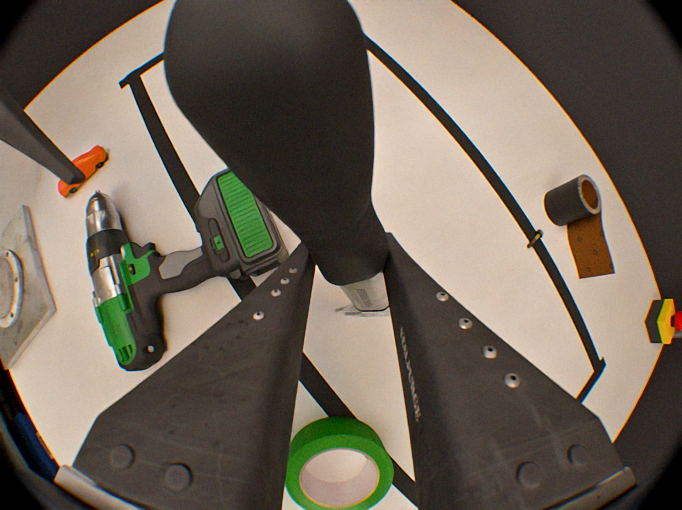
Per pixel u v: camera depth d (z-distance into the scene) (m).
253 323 0.061
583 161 0.381
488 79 0.384
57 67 0.302
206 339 0.055
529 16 0.324
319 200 0.053
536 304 0.321
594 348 0.319
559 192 0.317
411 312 0.068
